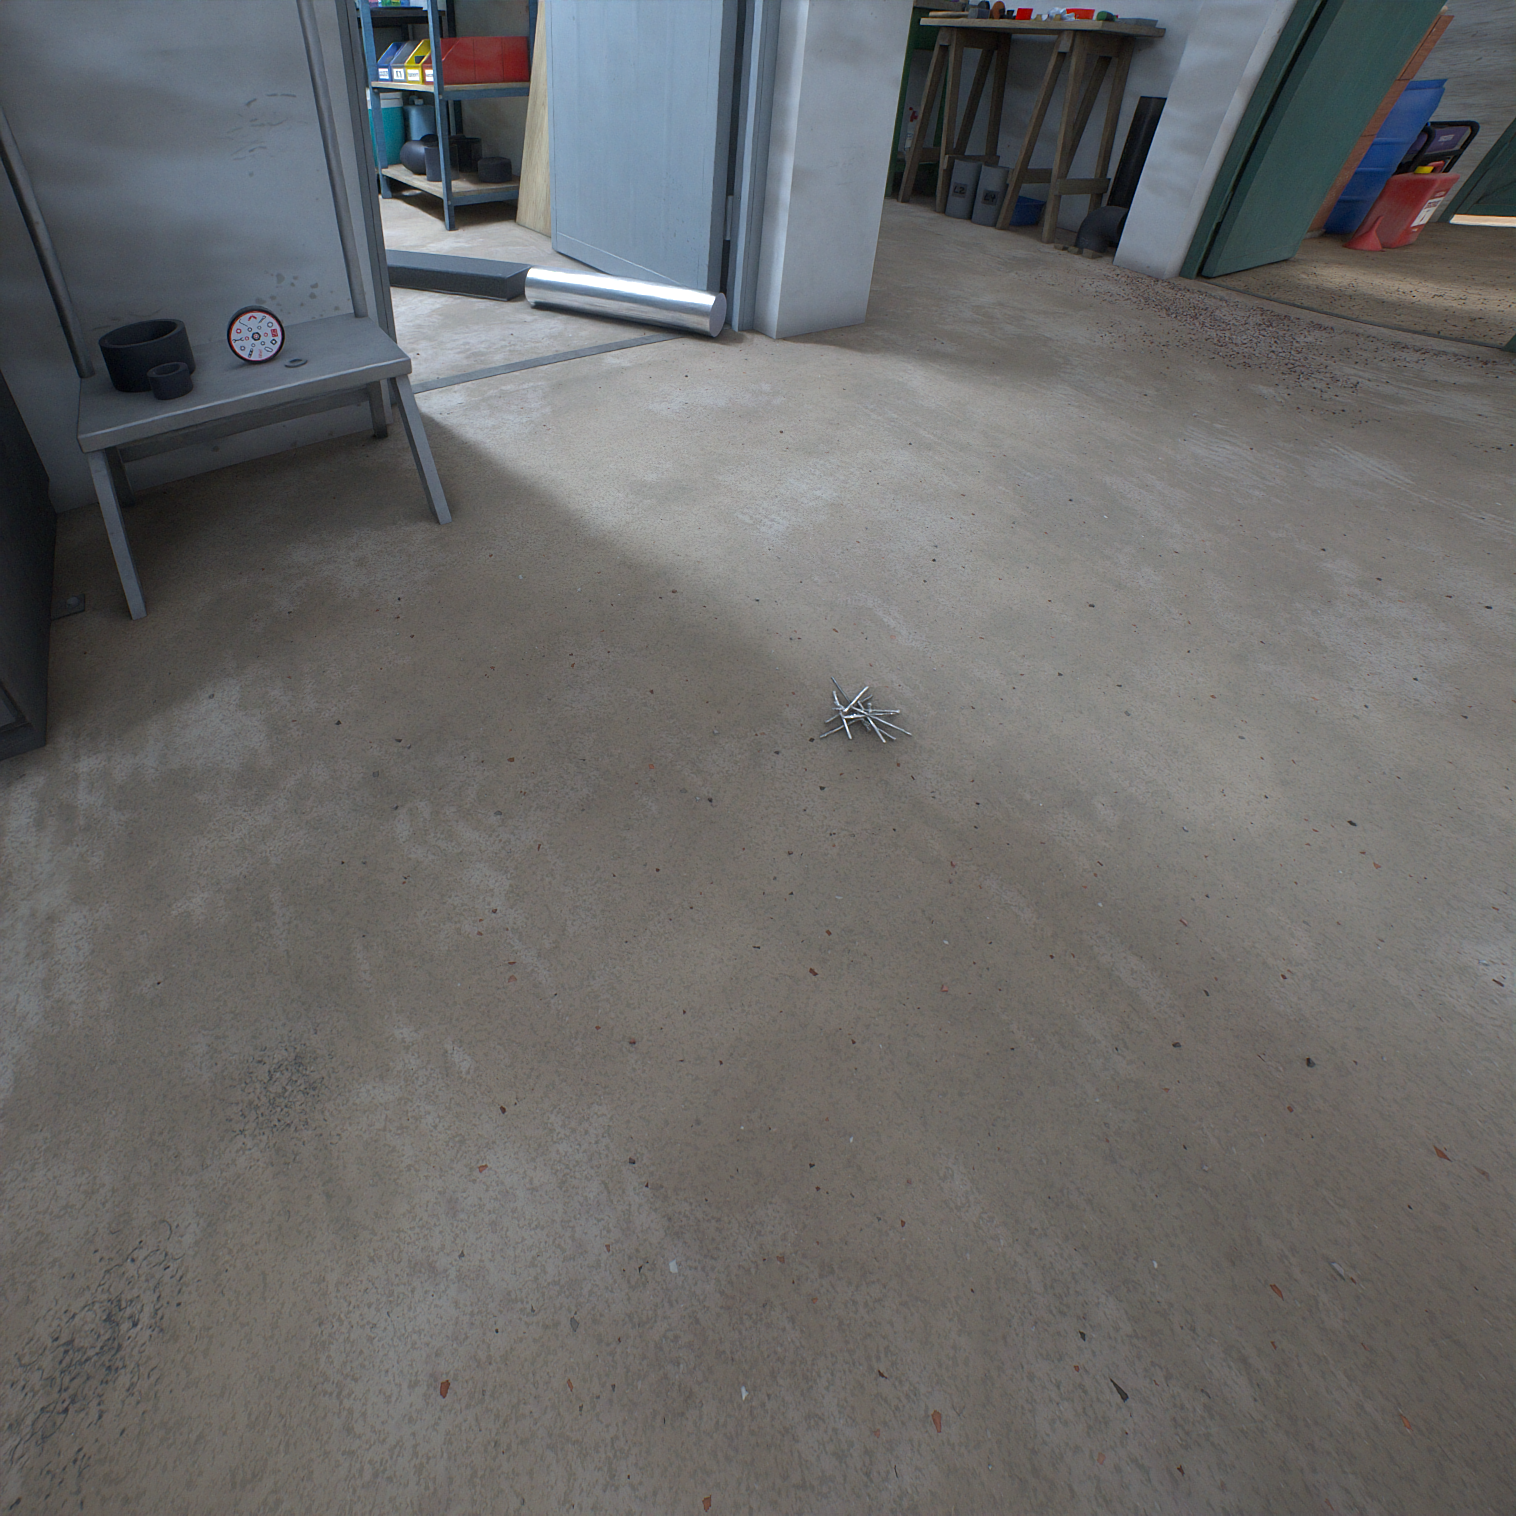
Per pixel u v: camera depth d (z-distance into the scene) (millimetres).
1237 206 2391
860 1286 424
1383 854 665
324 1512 359
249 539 1075
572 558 1046
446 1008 564
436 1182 466
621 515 1133
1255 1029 540
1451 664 886
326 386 953
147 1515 361
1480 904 627
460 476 1221
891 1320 411
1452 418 1549
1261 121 2414
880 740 792
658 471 1240
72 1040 526
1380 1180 471
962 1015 557
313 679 852
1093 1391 393
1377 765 752
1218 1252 438
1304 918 613
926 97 3072
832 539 1092
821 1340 405
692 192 1708
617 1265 432
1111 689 849
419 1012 560
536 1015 562
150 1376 393
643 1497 361
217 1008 552
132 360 892
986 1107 503
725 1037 550
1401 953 589
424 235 2616
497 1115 502
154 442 1109
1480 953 592
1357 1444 389
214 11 913
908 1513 360
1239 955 587
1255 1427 389
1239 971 576
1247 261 2651
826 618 951
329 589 984
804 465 1266
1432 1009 555
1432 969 580
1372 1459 386
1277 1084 511
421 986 577
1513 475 1322
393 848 680
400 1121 496
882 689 852
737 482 1216
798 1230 447
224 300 1114
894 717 818
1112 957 590
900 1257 435
